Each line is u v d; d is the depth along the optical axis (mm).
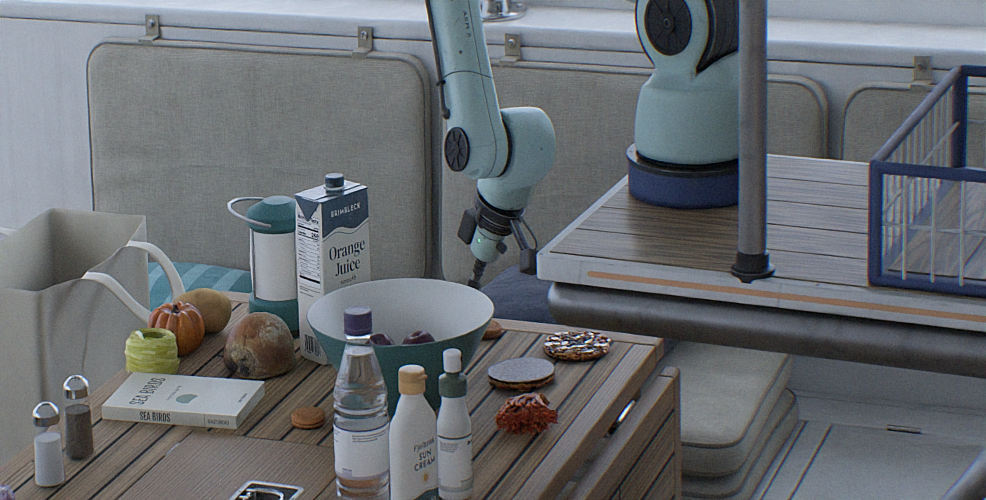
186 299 3698
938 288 2908
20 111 4978
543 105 4466
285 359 3535
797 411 4266
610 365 3511
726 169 3227
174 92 4760
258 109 4694
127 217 4183
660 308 3054
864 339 2941
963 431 4235
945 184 3232
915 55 4228
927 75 4226
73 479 3256
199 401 3428
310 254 3551
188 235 4806
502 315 4133
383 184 4623
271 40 4720
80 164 4948
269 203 3658
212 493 3189
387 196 4622
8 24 4948
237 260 4775
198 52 4736
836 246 3076
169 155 4792
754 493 4060
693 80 3226
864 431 4262
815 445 4217
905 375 4356
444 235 4592
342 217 3545
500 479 3179
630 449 3371
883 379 4374
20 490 3233
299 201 3549
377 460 3043
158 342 3543
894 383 4367
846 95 4296
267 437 3346
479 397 3431
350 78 4616
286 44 4709
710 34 3202
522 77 4481
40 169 4988
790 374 4260
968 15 4335
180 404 3422
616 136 4415
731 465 3928
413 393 2999
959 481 3379
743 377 4142
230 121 4723
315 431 3355
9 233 4159
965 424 4262
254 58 4690
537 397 3353
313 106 4649
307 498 3159
